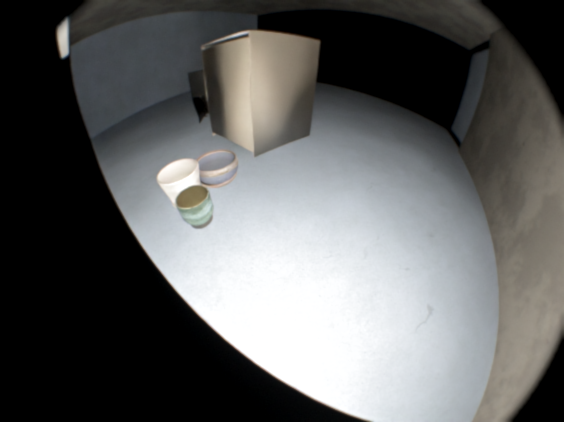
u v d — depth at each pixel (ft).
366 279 2.391
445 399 1.018
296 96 3.872
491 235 2.961
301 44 2.805
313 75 3.711
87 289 0.254
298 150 4.581
